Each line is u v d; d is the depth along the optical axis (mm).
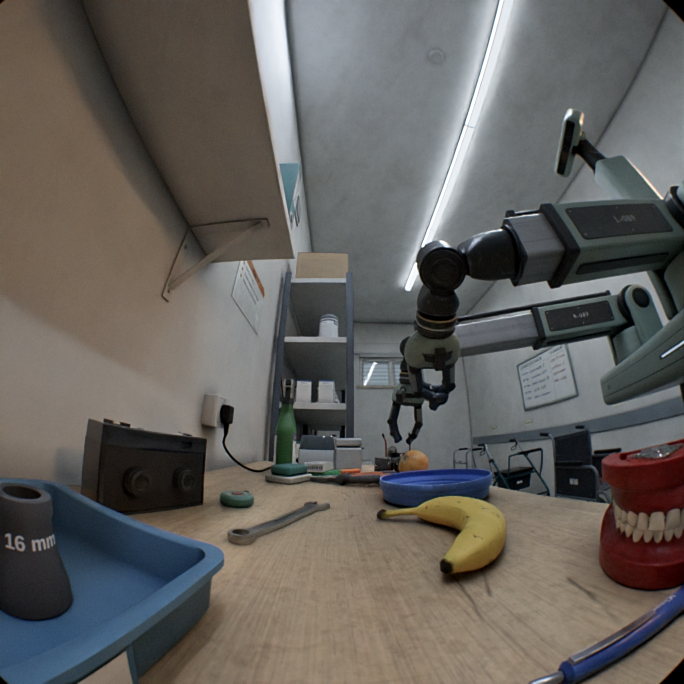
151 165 316
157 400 394
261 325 1067
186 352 500
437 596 92
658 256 174
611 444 1293
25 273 144
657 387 226
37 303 164
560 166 497
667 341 184
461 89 1171
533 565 95
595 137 1102
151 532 92
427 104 1337
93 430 168
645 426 989
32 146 106
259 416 1028
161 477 212
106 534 87
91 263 239
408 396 648
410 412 4110
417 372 382
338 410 1173
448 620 70
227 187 394
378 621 77
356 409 4150
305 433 2224
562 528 129
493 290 3407
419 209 2326
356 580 120
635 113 630
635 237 173
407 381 658
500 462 2964
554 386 2128
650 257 181
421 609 83
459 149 1605
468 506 179
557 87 890
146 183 316
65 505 91
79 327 228
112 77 162
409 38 896
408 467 509
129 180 276
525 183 1800
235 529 181
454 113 1363
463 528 142
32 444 145
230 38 165
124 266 304
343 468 737
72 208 190
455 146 1630
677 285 162
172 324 447
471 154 1668
